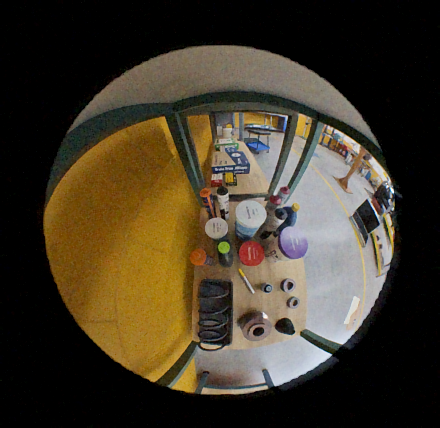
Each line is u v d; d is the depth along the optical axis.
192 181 0.460
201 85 0.078
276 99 0.126
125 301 0.108
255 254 0.380
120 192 0.143
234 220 0.574
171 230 0.359
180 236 0.431
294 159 1.390
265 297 0.342
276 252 0.322
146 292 0.181
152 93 0.051
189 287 0.455
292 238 0.282
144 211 0.223
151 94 0.052
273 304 0.315
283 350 0.201
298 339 0.225
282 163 0.436
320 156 1.620
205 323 0.301
